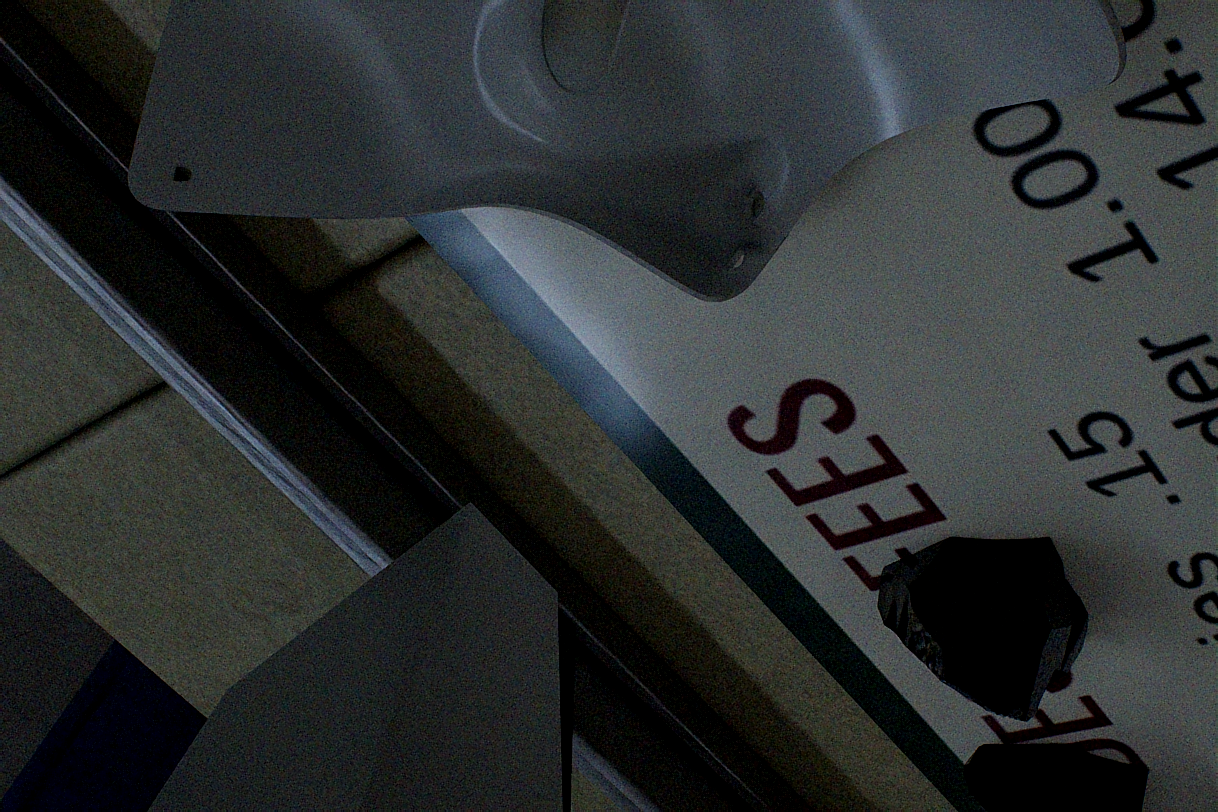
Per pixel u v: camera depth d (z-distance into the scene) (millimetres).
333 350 415
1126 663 399
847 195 329
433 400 424
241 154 326
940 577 385
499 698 59
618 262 365
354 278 407
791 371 370
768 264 350
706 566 432
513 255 376
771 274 352
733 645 453
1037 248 321
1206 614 377
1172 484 352
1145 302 321
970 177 315
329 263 401
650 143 319
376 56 324
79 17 371
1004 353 344
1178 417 338
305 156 328
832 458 385
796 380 371
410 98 327
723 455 398
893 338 352
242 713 67
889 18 290
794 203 325
